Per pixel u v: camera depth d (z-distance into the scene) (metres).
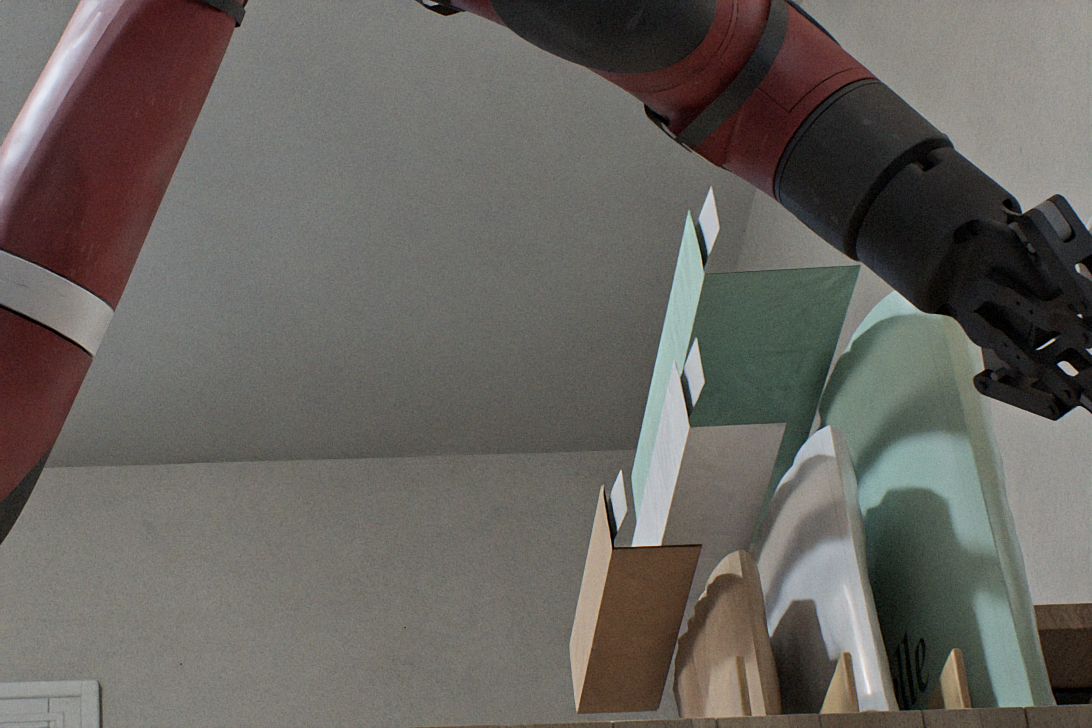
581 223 3.773
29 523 4.168
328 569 4.142
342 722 4.022
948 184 1.561
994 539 1.815
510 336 3.986
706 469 1.909
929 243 1.552
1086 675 2.307
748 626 1.847
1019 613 1.793
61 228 1.828
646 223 3.780
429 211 3.735
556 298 3.914
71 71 1.862
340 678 4.056
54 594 4.112
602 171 3.681
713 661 1.876
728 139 1.619
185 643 4.078
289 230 3.755
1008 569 1.808
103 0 1.885
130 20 1.867
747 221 3.787
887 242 1.569
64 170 1.835
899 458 1.899
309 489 4.206
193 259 3.798
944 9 2.788
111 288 1.853
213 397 4.078
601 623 1.951
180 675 4.053
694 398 1.870
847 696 1.738
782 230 3.571
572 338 3.997
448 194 3.706
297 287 3.863
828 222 1.596
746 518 1.967
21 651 4.066
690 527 1.972
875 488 1.934
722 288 1.915
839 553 1.833
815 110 1.596
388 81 3.509
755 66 1.586
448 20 3.419
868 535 1.951
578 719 4.033
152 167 1.857
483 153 3.638
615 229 3.787
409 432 4.181
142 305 3.881
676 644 2.115
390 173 3.663
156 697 4.035
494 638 4.093
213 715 4.023
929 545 1.855
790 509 1.903
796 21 1.629
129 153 1.846
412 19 3.415
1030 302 1.528
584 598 1.998
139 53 1.858
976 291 1.570
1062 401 1.560
